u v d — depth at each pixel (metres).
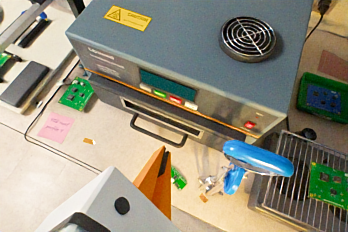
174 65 0.365
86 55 0.432
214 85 0.349
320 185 0.443
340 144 0.576
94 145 0.566
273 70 0.363
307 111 0.607
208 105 0.399
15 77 0.630
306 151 0.475
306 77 0.653
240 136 0.431
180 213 1.317
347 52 0.710
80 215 0.059
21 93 0.587
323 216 0.451
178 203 0.510
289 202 0.462
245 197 0.517
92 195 0.069
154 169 0.140
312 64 0.687
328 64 0.688
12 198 1.339
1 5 0.754
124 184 0.082
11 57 0.637
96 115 0.602
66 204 0.086
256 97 0.341
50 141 0.569
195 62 0.368
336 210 0.456
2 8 0.747
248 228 0.490
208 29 0.400
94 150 0.560
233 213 0.502
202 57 0.373
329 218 0.450
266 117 0.353
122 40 0.386
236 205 0.510
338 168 0.461
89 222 0.059
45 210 1.313
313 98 0.628
